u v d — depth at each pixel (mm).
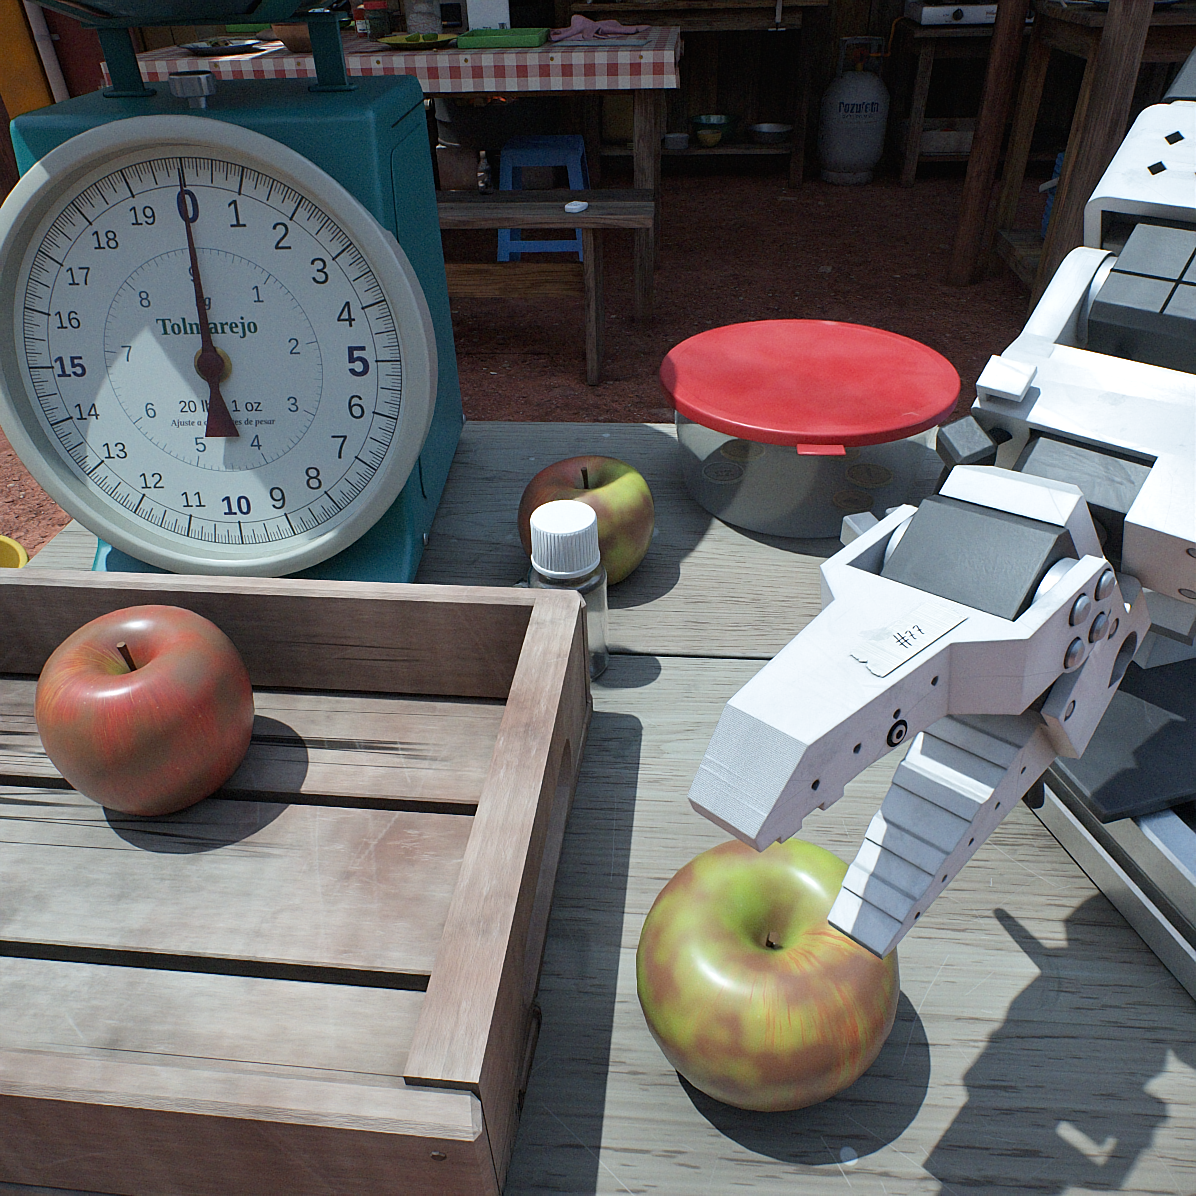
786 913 269
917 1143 271
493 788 293
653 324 2895
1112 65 1953
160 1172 241
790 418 496
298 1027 293
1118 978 311
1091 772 324
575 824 371
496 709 410
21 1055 229
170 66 2549
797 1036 241
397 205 460
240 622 401
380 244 416
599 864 355
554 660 344
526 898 275
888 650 162
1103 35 1951
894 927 201
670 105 4738
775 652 455
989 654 162
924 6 3919
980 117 2853
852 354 566
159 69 2555
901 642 164
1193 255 207
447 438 580
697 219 3915
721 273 3306
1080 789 319
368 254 417
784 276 3256
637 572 514
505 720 319
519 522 485
